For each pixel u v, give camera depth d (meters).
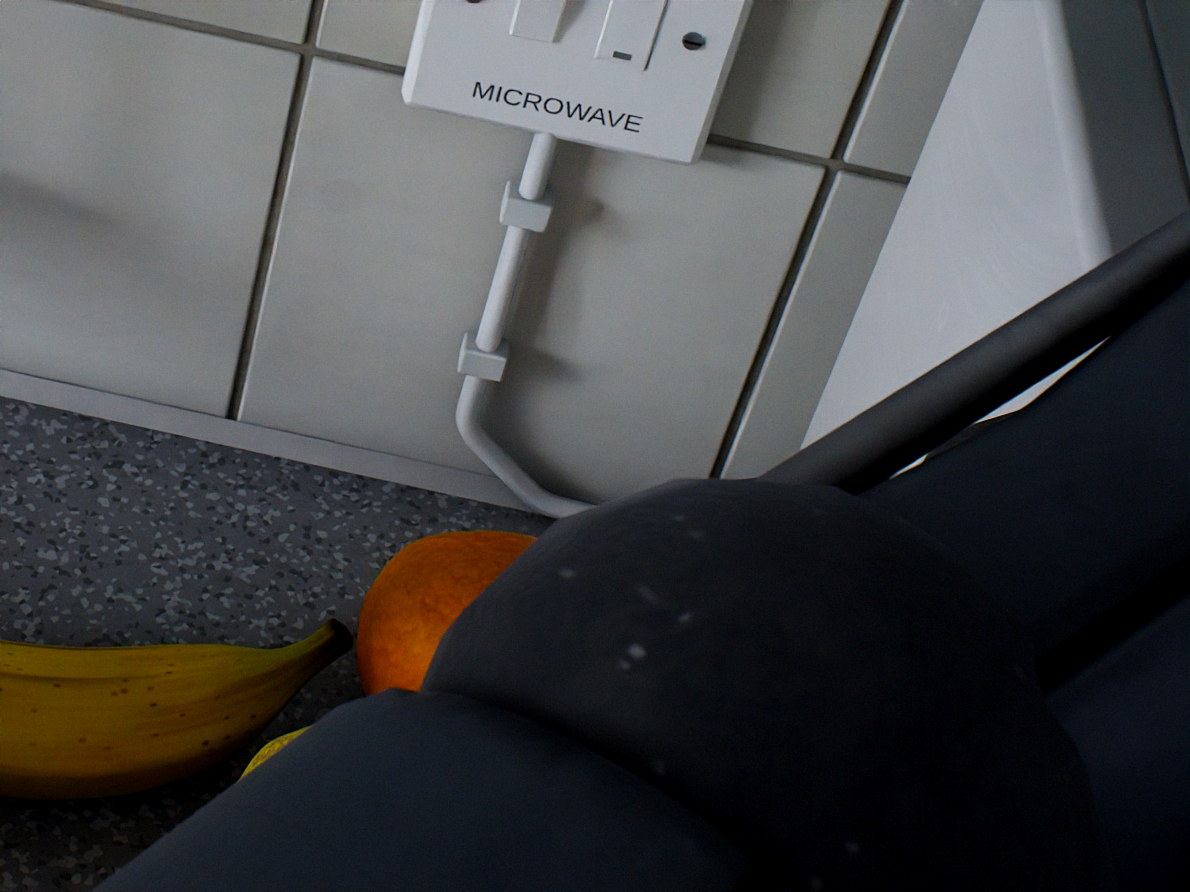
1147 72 0.538
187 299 0.758
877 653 0.060
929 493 0.067
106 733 0.649
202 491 0.766
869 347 0.646
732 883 0.055
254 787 0.060
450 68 0.681
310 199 0.727
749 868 0.055
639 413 0.759
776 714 0.059
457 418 0.761
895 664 0.060
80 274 0.758
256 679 0.669
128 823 0.666
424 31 0.675
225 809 0.060
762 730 0.058
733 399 0.750
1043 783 0.059
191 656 0.671
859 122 0.684
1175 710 0.062
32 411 0.782
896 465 0.071
